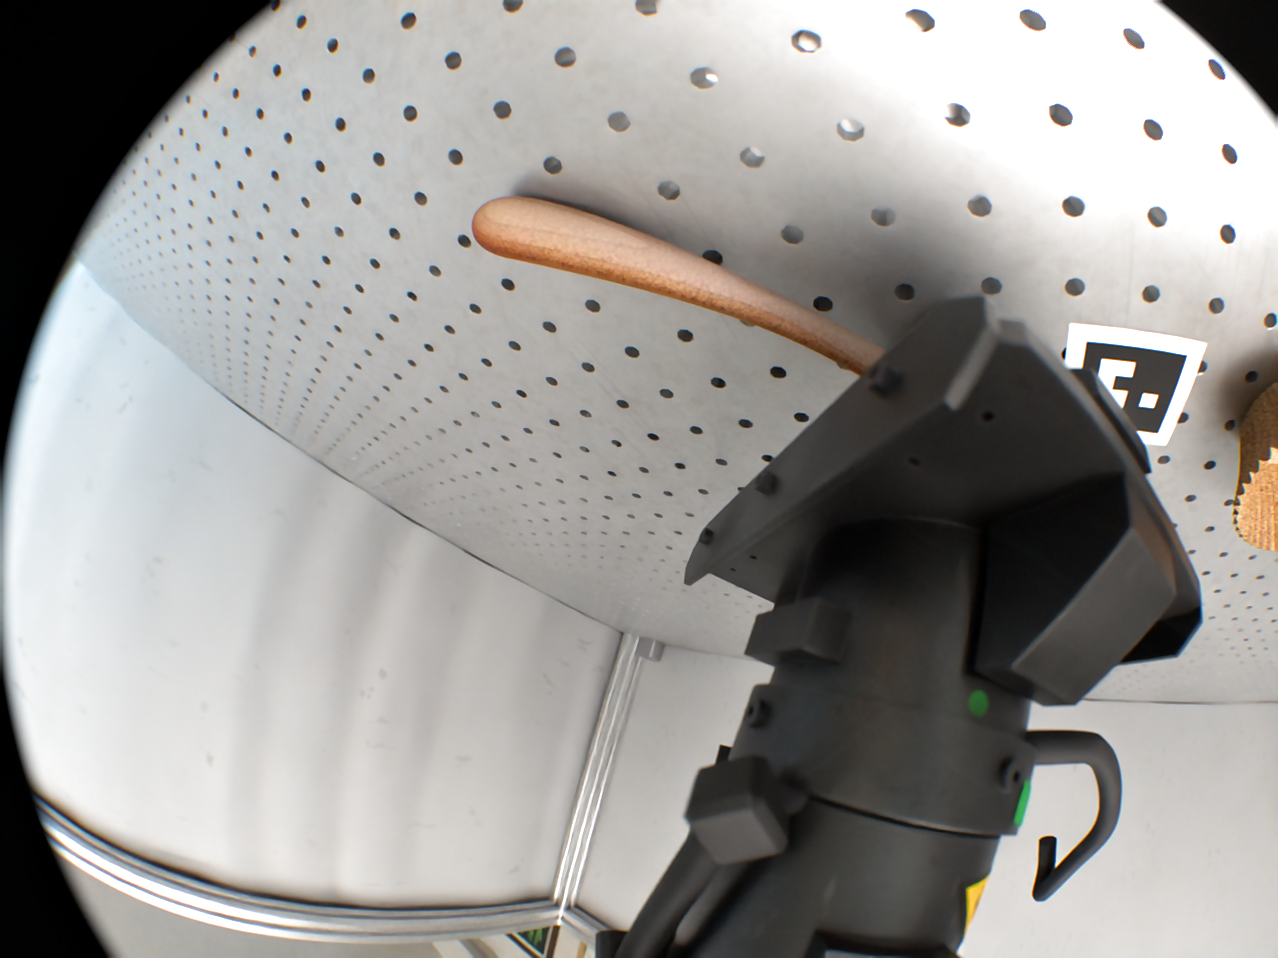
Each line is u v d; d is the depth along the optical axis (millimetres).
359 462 345
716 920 60
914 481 66
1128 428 53
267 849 276
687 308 130
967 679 61
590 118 68
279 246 95
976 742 55
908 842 53
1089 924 317
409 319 150
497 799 611
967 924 51
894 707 59
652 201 93
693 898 58
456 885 524
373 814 428
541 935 1234
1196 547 135
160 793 155
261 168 50
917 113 53
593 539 375
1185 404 82
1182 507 120
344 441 303
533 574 585
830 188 79
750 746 73
